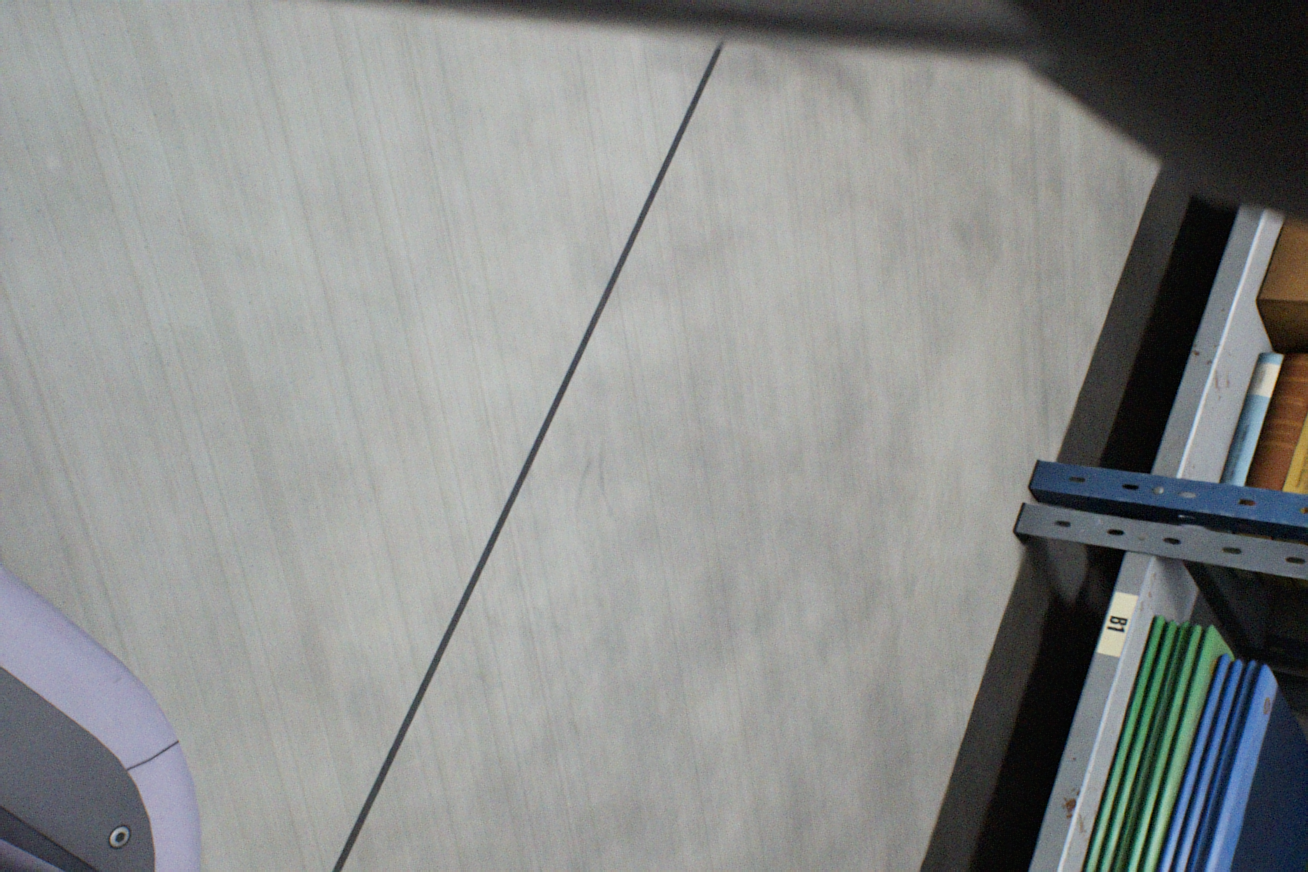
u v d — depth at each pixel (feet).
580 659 3.585
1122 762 5.008
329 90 2.810
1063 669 5.966
